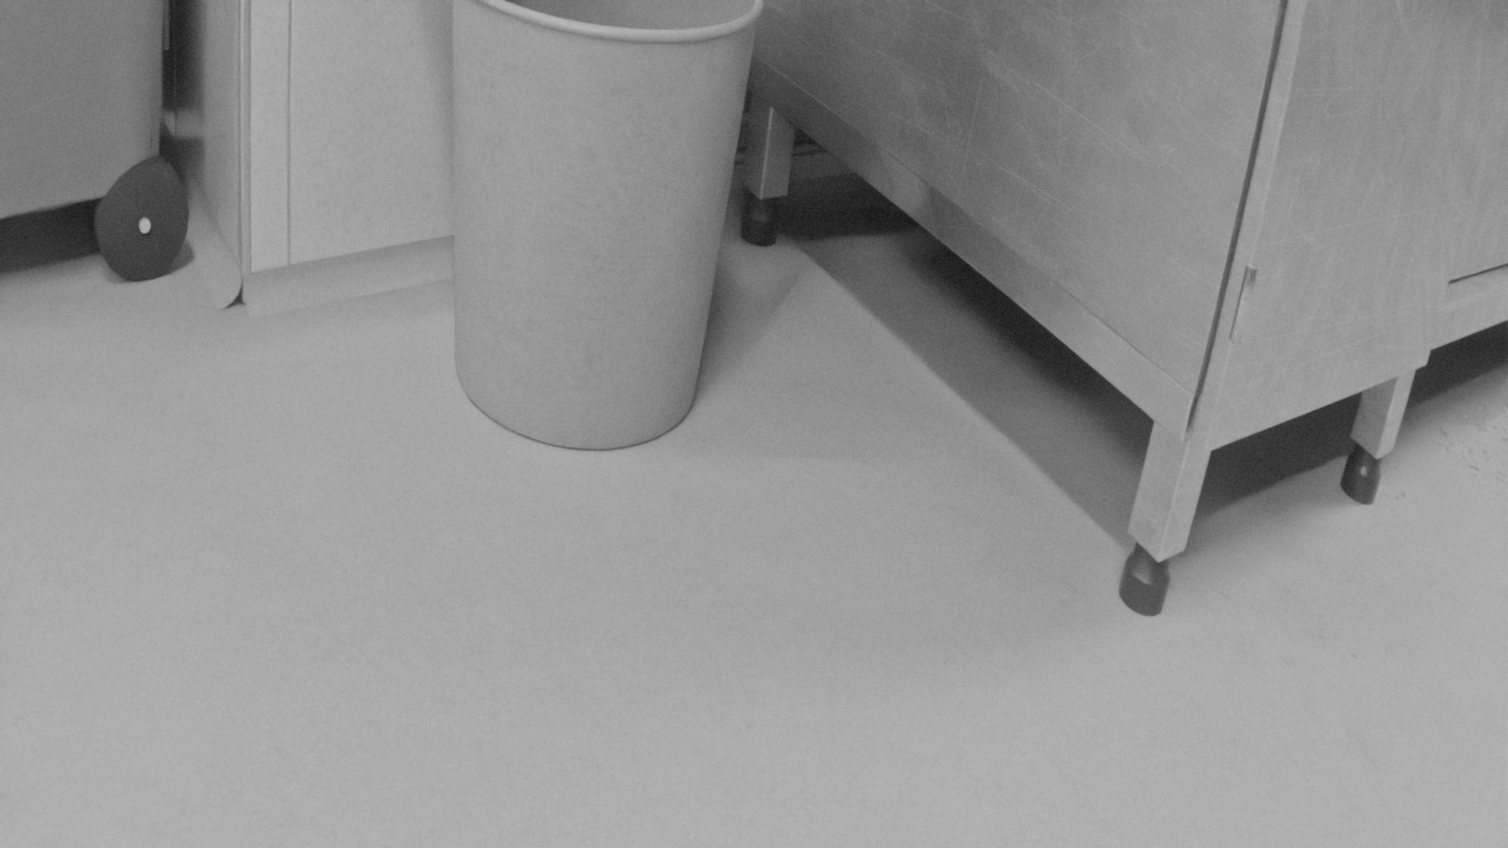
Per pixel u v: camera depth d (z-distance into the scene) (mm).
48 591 989
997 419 1355
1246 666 1108
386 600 1038
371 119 1330
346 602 1030
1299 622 1165
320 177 1326
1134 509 1130
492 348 1203
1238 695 1078
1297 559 1241
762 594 1102
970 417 1350
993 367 1434
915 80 1277
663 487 1194
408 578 1060
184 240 1420
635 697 995
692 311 1212
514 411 1214
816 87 1408
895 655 1066
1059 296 1161
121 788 861
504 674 995
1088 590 1161
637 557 1117
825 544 1162
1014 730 1017
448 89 1362
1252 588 1195
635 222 1126
